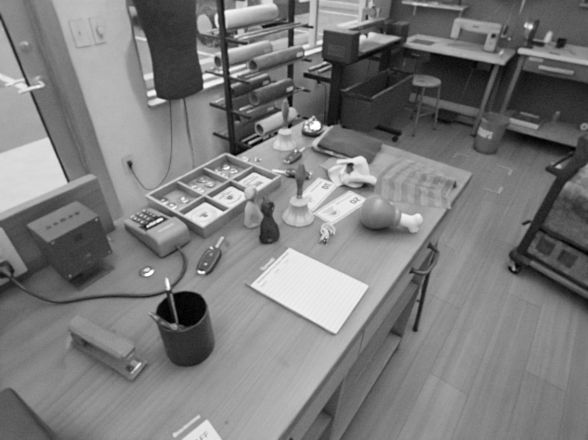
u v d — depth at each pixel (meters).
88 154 1.982
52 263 0.705
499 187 2.950
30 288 0.732
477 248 2.356
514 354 1.750
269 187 1.005
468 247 2.362
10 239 0.696
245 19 2.300
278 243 0.855
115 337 0.577
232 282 0.757
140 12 1.701
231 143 2.553
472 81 3.963
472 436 1.454
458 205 2.736
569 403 1.562
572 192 1.783
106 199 2.177
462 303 1.995
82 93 1.828
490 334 1.839
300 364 0.614
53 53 1.653
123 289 0.736
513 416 1.517
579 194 1.761
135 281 0.753
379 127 3.579
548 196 1.875
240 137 2.941
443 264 2.234
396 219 0.866
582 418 1.511
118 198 2.255
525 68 3.105
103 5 1.751
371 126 2.811
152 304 0.707
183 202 0.964
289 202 0.988
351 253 0.833
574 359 1.731
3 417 0.410
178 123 2.396
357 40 2.473
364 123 2.771
